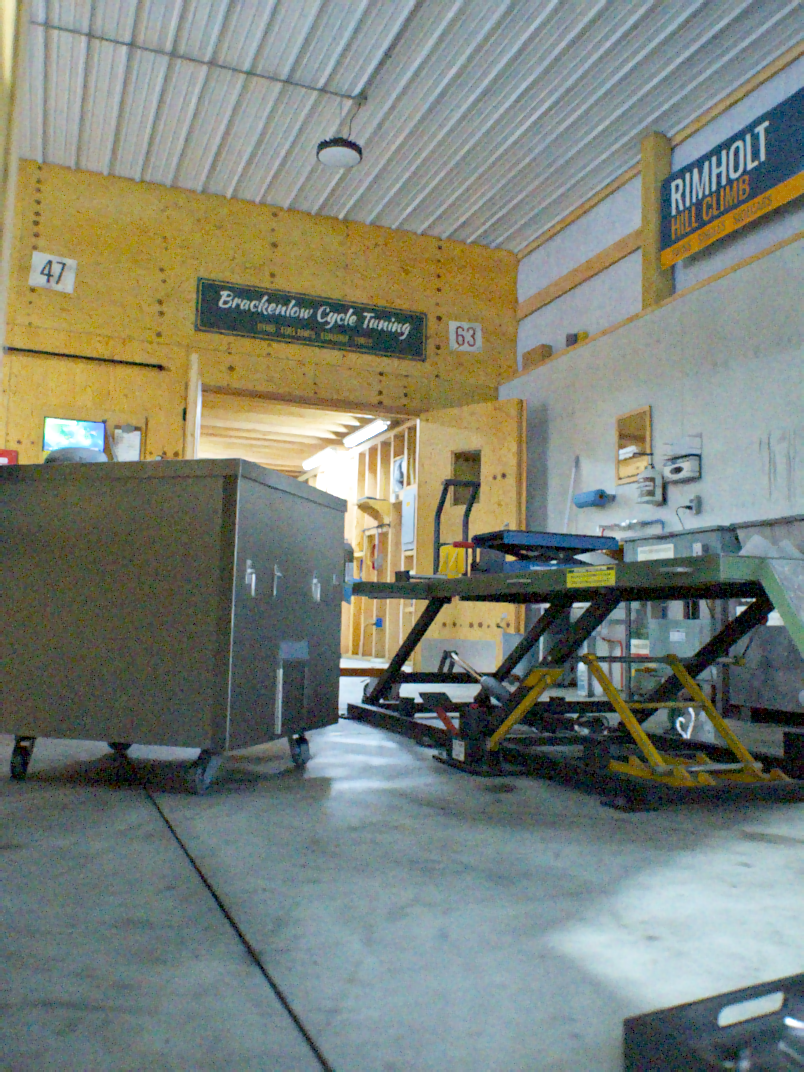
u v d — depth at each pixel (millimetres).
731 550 4447
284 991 990
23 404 6568
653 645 4998
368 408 7549
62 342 6703
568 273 7329
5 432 6508
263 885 1389
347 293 7552
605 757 2236
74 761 2533
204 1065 818
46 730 2182
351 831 1769
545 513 7109
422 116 6010
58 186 6791
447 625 7238
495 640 6934
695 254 5918
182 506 2145
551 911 1297
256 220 7325
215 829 1754
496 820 1905
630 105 5817
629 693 5069
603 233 6932
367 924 1220
